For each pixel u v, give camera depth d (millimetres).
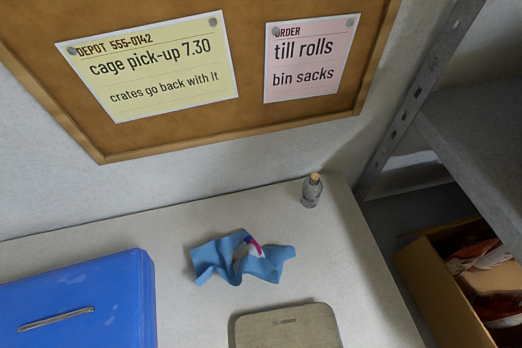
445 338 519
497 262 577
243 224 549
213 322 452
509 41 420
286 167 579
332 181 597
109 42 281
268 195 585
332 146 552
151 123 385
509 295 503
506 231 320
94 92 324
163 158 470
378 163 571
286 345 414
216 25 290
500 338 572
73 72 301
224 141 442
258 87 373
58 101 326
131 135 395
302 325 428
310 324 428
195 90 352
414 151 643
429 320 550
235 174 559
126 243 538
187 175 526
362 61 375
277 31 308
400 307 451
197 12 278
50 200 498
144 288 426
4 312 400
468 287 631
